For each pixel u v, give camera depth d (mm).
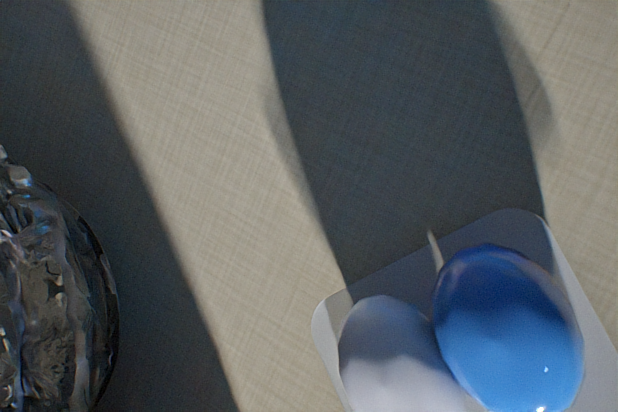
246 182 180
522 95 148
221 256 184
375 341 145
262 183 178
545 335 130
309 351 173
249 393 181
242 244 181
